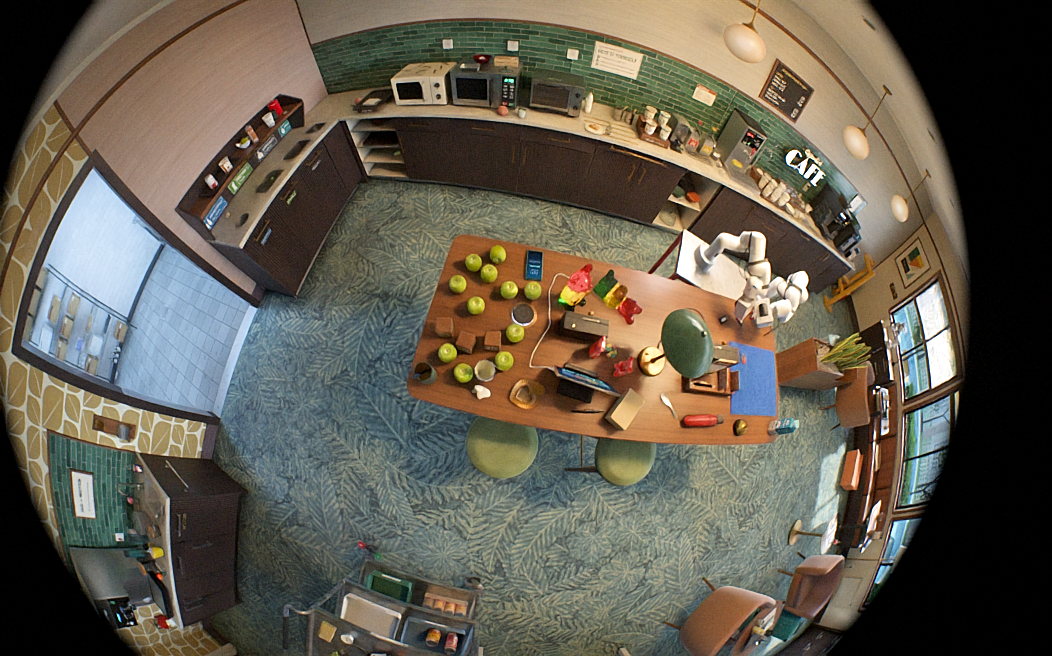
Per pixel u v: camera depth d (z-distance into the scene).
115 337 1.724
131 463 0.685
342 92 2.294
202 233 1.395
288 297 2.275
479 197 2.670
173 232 1.175
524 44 1.655
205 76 0.909
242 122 1.475
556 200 2.605
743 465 1.471
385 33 1.673
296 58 1.664
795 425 0.679
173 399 1.793
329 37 1.670
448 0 1.371
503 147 2.122
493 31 1.594
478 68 1.618
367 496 1.596
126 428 0.709
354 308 2.207
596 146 1.862
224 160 1.334
